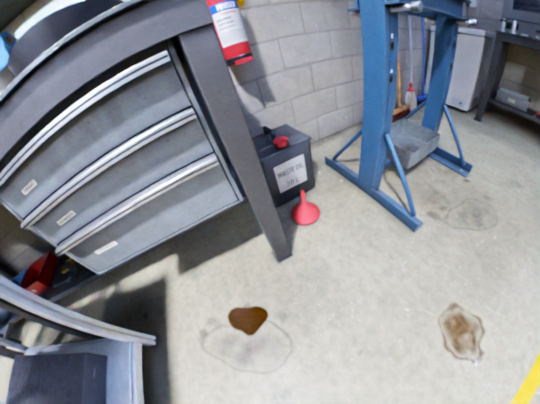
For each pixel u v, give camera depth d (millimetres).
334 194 974
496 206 588
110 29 163
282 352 513
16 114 142
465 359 295
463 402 208
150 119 297
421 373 332
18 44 112
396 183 907
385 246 688
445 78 639
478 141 938
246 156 411
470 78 1008
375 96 570
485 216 586
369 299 564
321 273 691
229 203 500
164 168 366
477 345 303
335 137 1397
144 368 514
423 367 342
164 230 457
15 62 131
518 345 218
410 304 499
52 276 738
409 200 678
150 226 430
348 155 1190
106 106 245
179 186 406
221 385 457
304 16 811
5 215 592
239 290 722
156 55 222
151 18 182
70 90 181
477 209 628
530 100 672
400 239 685
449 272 513
